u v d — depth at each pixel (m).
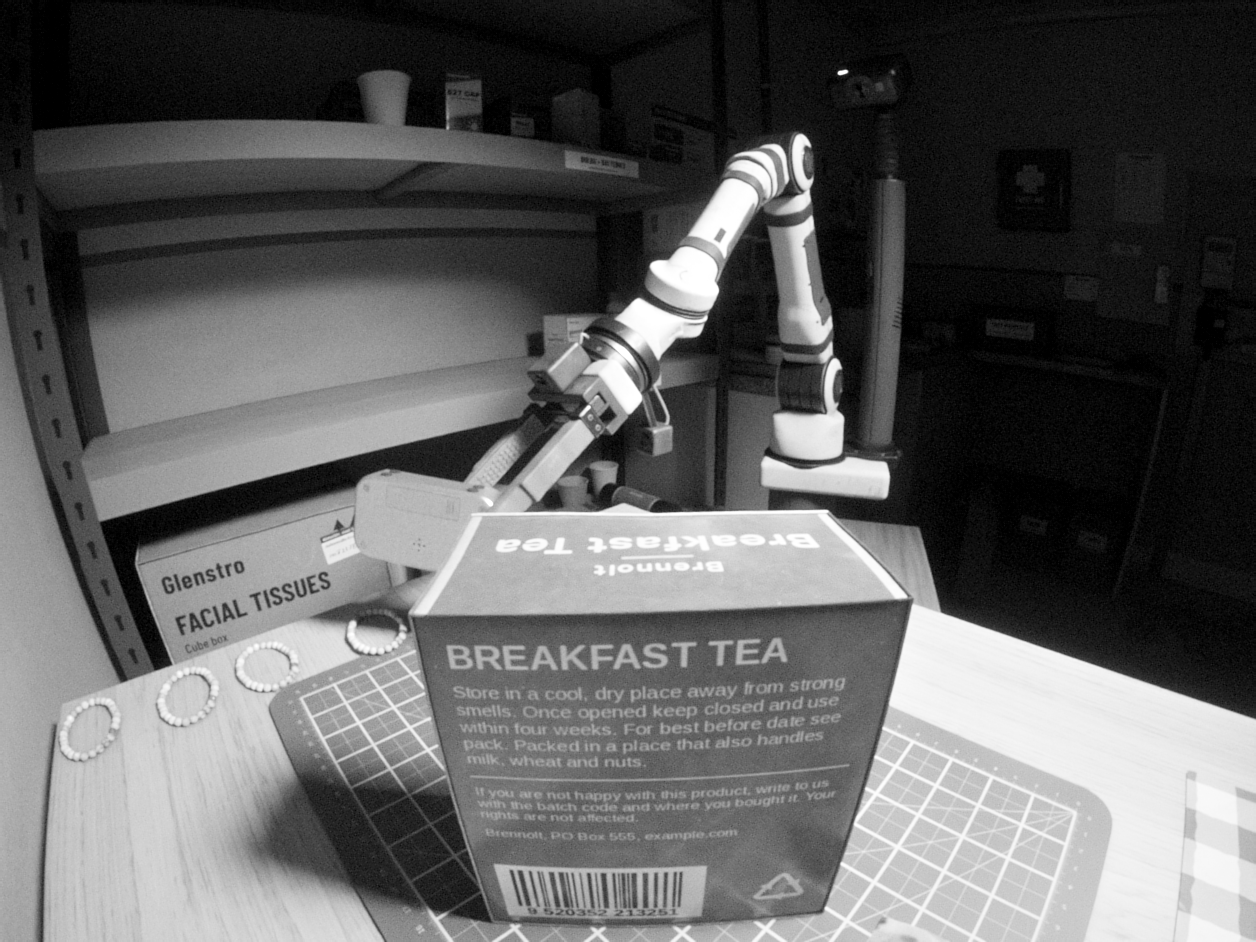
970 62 1.996
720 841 0.186
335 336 1.056
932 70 2.131
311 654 0.400
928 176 2.328
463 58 1.065
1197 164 1.482
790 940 0.195
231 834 0.238
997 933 0.180
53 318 0.668
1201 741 0.252
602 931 0.205
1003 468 2.419
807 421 0.764
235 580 0.705
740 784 0.175
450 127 0.764
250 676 0.369
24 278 0.414
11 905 0.165
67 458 0.488
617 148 1.023
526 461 1.464
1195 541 1.833
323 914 0.204
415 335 1.177
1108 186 1.771
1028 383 2.267
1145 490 1.679
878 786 0.271
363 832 0.250
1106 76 1.615
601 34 1.135
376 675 0.376
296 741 0.308
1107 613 1.768
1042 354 1.945
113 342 0.768
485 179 1.030
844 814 0.182
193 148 0.505
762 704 0.163
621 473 1.642
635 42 1.186
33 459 0.465
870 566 0.172
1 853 0.179
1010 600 1.935
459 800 0.180
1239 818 0.194
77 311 0.701
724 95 1.072
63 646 0.413
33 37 0.509
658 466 1.589
